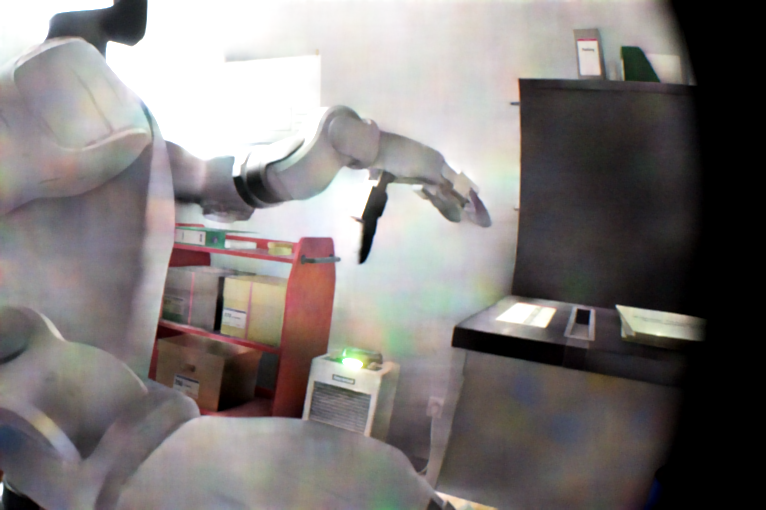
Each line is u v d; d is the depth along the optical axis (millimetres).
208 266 2925
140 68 3465
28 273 399
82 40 342
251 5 2805
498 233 1841
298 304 2238
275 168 540
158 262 410
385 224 2272
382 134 515
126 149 324
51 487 188
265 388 2707
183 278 2683
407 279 2183
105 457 177
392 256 2244
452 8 1936
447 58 1987
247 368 2623
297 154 516
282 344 2199
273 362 2733
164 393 194
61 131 317
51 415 193
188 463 170
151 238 399
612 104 689
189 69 3163
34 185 322
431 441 2011
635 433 357
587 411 414
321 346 2411
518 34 1701
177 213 3253
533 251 849
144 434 180
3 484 505
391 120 2232
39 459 192
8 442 202
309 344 2337
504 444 497
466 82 1926
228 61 2947
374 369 1933
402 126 2190
